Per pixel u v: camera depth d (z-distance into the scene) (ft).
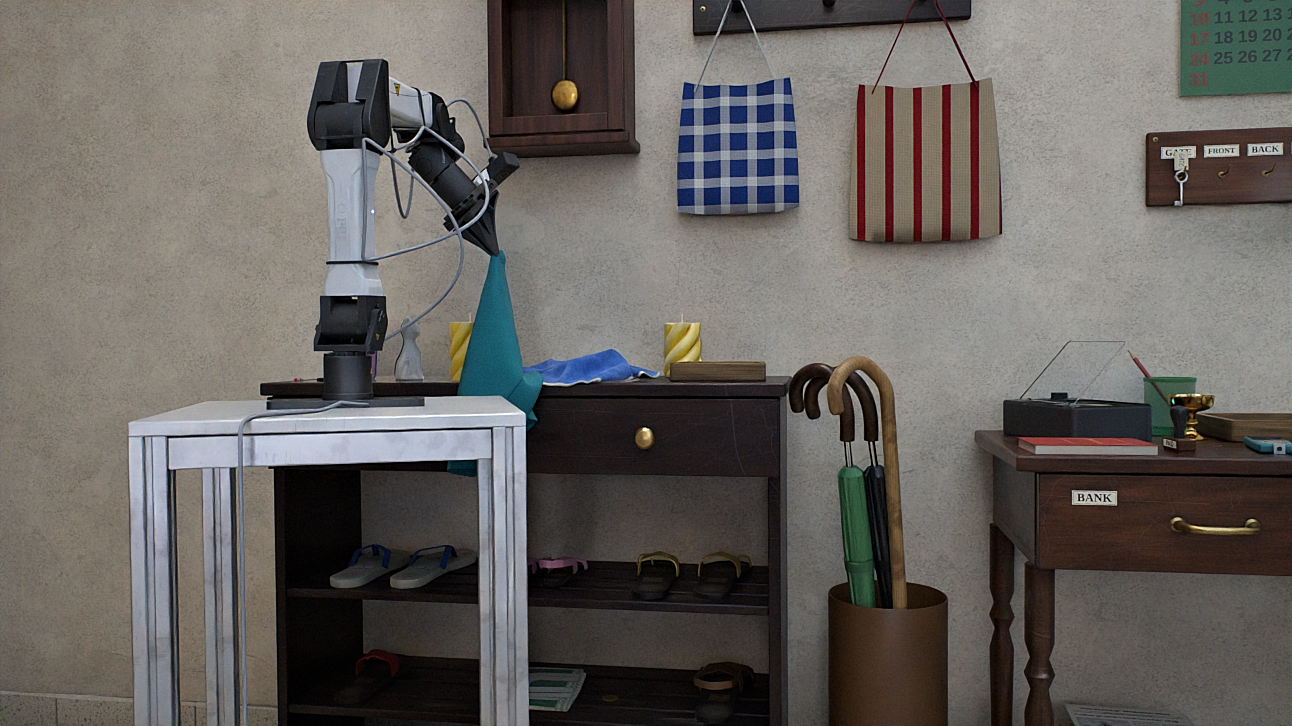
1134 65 5.764
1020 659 5.958
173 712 3.625
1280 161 5.597
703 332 6.235
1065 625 5.909
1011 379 5.926
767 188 6.015
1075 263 5.847
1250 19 5.630
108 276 6.940
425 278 6.541
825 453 6.125
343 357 4.241
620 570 6.066
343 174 4.281
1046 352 5.888
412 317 6.563
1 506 7.135
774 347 6.161
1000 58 5.889
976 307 5.949
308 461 3.698
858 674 5.314
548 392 5.280
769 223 6.147
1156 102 5.749
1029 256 5.890
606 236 6.325
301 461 3.693
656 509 6.315
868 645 5.276
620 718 5.419
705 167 6.081
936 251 5.981
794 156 5.989
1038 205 5.874
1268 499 4.468
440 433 3.805
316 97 4.322
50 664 7.100
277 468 5.571
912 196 5.863
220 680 4.767
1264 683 5.730
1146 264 5.781
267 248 6.729
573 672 6.042
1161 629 5.818
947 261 5.971
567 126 5.957
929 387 6.008
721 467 5.142
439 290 6.526
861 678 5.303
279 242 6.712
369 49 6.566
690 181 6.085
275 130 6.696
